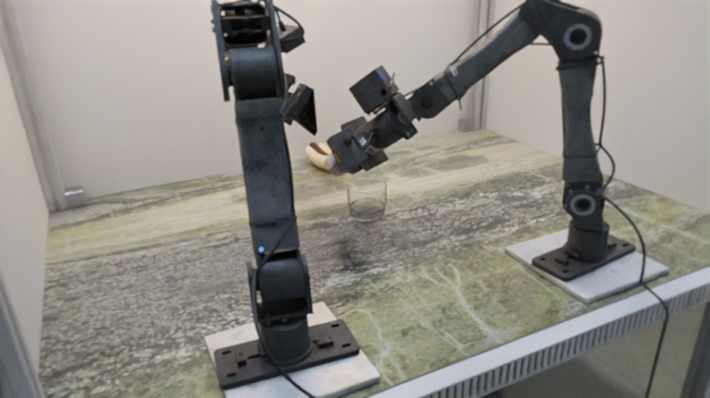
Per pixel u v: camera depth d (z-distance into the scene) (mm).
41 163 1195
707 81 1063
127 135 1290
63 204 1246
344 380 694
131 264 1007
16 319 497
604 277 891
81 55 1189
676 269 926
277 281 678
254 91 678
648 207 1150
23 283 780
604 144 1312
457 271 945
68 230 1148
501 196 1229
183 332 815
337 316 838
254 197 687
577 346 797
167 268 989
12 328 474
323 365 721
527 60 1483
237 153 1424
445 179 1334
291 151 1489
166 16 1234
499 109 1627
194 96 1324
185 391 702
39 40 1146
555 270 897
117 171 1310
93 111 1239
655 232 1049
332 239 1069
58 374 740
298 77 1421
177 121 1328
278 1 1329
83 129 1244
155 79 1272
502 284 903
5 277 679
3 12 1076
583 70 811
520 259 962
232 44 721
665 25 1116
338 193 1278
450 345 767
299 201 1243
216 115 1364
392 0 1457
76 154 1257
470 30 1597
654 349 1840
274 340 696
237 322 833
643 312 844
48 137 1183
